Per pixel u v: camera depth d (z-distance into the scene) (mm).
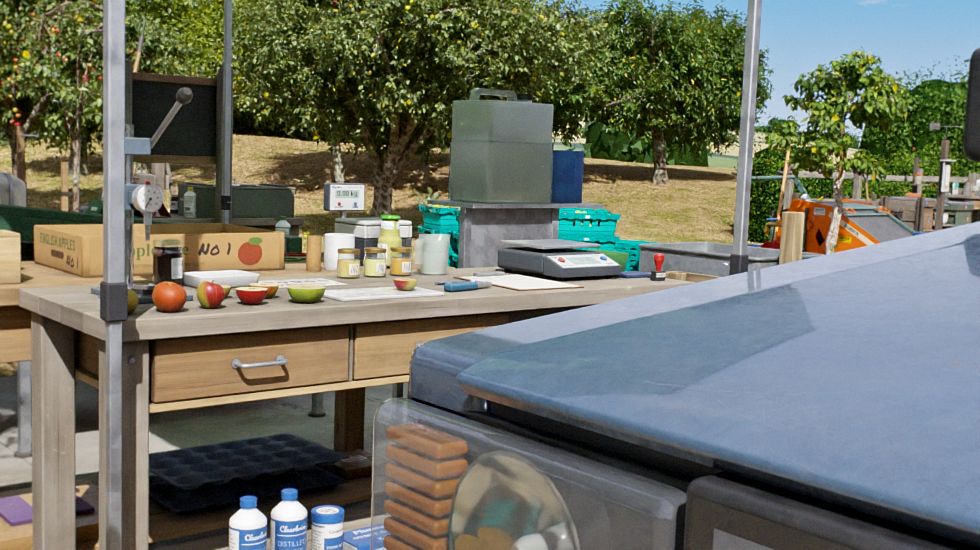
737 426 743
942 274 1232
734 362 890
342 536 2824
